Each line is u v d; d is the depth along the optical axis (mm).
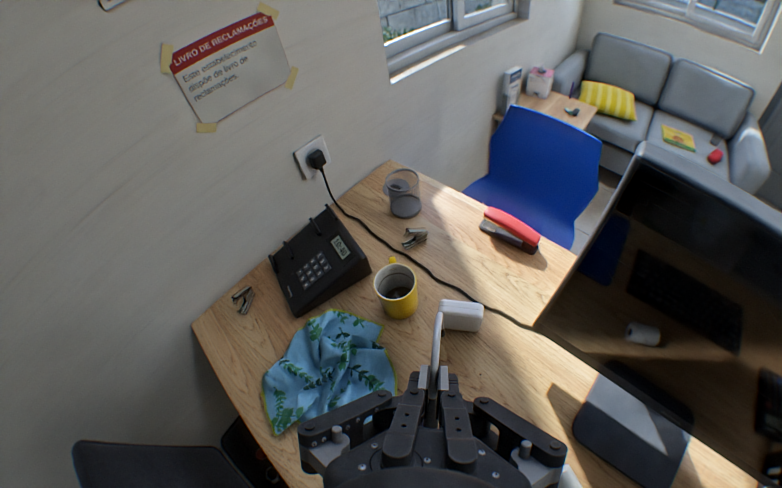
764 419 173
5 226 267
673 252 192
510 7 1078
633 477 327
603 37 1436
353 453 108
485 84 1119
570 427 408
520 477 91
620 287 260
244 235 663
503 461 101
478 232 686
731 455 234
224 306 657
